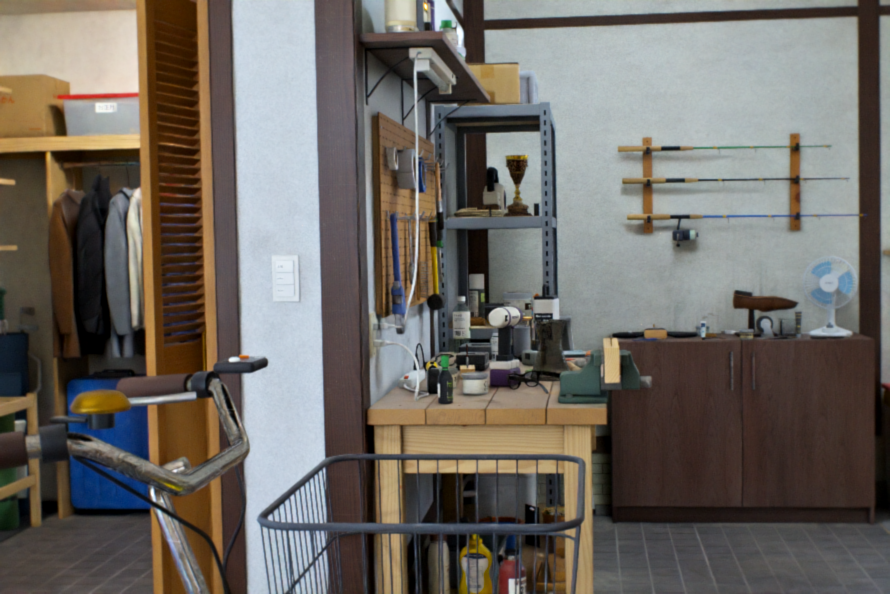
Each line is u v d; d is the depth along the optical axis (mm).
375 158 3460
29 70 6338
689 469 5645
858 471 5560
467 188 6113
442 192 4869
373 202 3468
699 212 5997
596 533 5533
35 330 6085
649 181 5933
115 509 6225
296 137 3239
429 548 3730
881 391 5942
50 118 6032
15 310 6411
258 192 3258
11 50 6344
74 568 5102
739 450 5616
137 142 5863
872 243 5908
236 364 1526
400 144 3825
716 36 5947
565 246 6078
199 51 3286
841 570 4844
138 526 5841
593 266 6068
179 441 3475
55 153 5994
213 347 3325
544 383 3765
